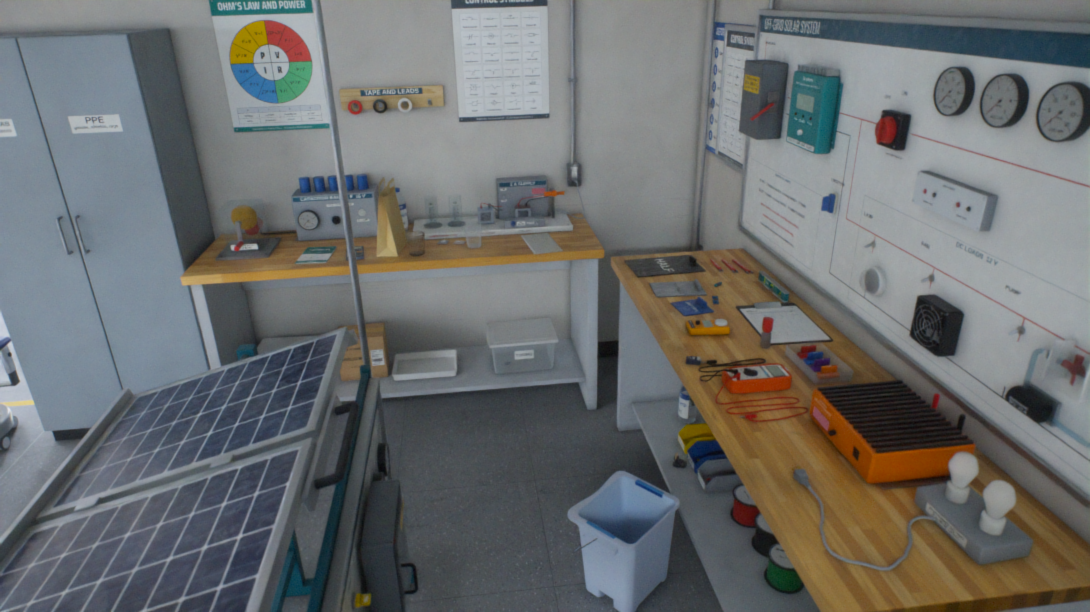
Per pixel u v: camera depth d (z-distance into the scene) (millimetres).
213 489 1476
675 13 3434
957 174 1744
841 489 1649
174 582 1237
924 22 1809
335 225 3451
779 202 2735
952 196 1724
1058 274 1467
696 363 2211
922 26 1835
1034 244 1523
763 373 2072
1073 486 1458
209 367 3412
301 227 3435
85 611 1237
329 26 3278
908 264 1963
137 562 1323
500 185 3539
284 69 3325
